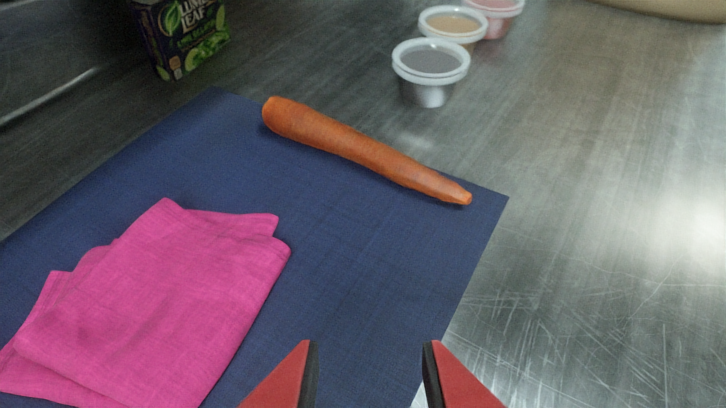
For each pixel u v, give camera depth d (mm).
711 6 450
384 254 261
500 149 326
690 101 369
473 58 413
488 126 345
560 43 433
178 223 262
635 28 459
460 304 241
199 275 229
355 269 254
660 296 243
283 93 377
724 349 222
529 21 465
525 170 311
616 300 242
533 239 270
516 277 252
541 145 329
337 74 397
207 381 197
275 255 243
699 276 251
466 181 301
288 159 318
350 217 280
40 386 200
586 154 322
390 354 220
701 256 261
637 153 323
